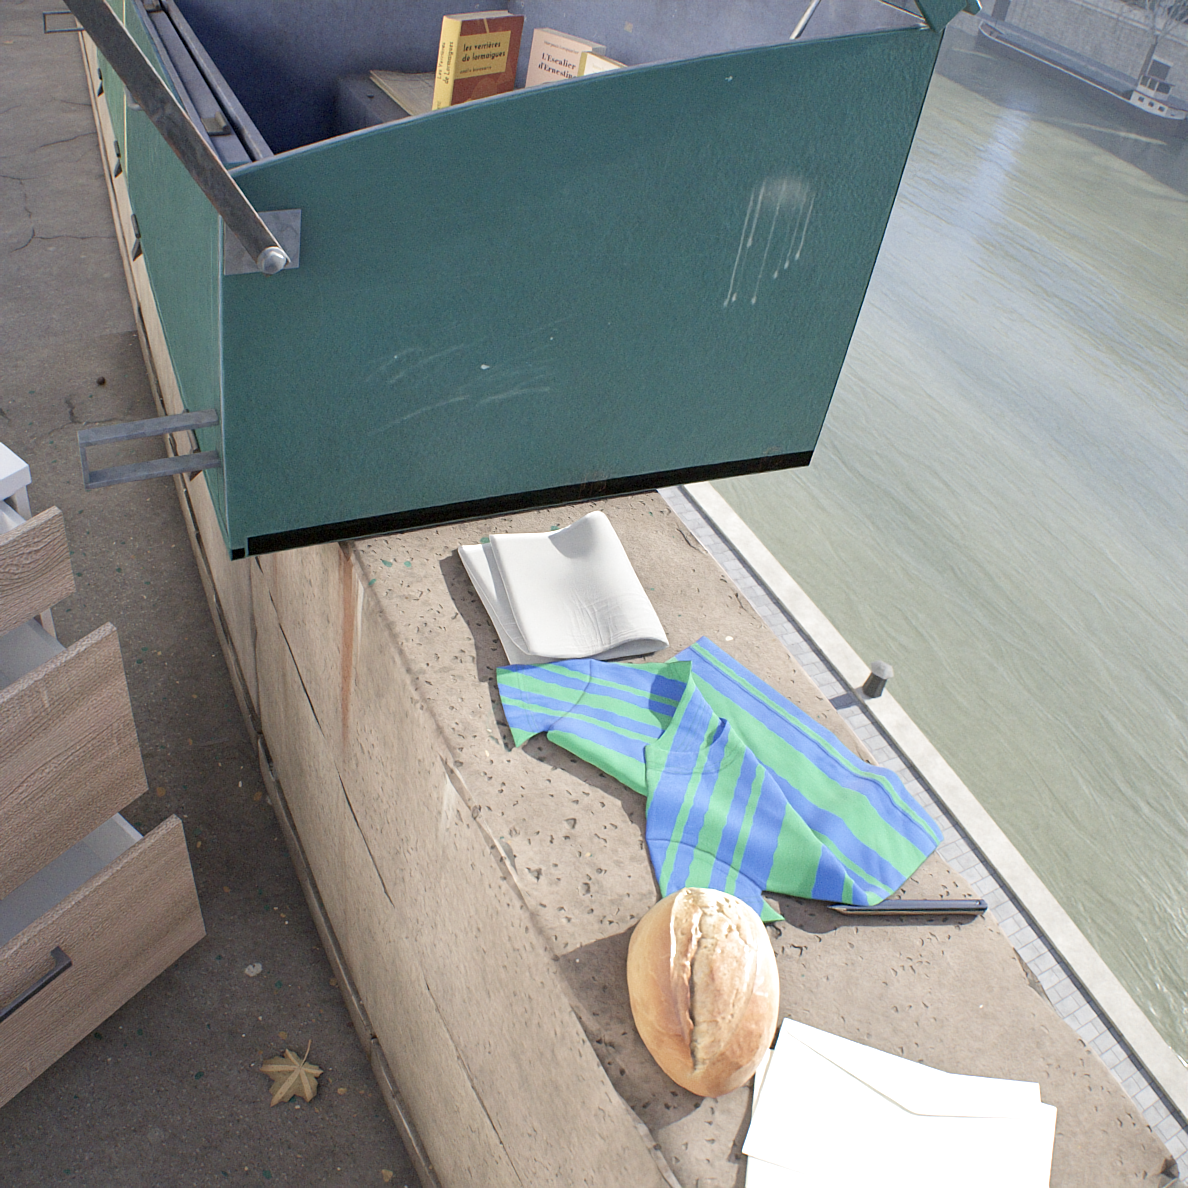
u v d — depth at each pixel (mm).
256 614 1626
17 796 1107
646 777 841
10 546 1041
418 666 908
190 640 2080
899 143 970
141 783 1307
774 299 1042
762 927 680
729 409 1120
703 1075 626
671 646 976
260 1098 1415
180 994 1515
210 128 857
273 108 1604
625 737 876
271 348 836
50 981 1155
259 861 1730
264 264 736
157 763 1840
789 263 1018
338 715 1182
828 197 981
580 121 818
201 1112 1378
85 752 1182
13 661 1329
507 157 813
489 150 802
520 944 761
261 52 1527
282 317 822
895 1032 705
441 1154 1228
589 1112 703
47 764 1131
